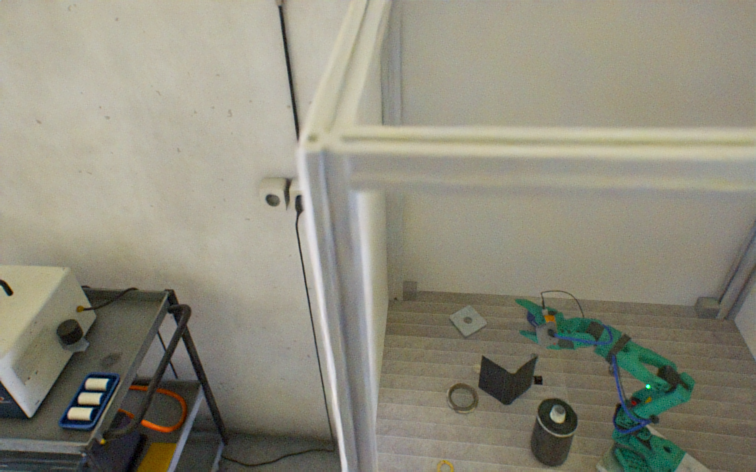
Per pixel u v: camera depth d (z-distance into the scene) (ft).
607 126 3.690
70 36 3.946
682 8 3.199
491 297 4.761
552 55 3.439
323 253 1.704
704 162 1.361
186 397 5.884
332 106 1.659
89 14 3.827
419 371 4.227
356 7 2.298
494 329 4.497
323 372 6.092
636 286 4.531
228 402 6.688
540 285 4.652
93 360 4.658
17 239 5.310
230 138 4.315
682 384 3.106
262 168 4.458
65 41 3.975
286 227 4.825
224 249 5.081
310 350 5.874
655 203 4.019
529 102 3.647
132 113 4.279
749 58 3.332
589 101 3.596
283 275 5.206
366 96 1.871
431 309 4.692
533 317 4.430
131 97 4.192
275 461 6.780
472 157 1.427
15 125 4.484
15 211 5.082
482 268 4.612
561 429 3.381
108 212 4.959
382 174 1.516
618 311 4.579
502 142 1.481
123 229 5.070
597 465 3.583
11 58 4.114
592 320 3.362
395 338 4.478
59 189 4.855
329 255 1.706
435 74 3.603
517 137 1.471
